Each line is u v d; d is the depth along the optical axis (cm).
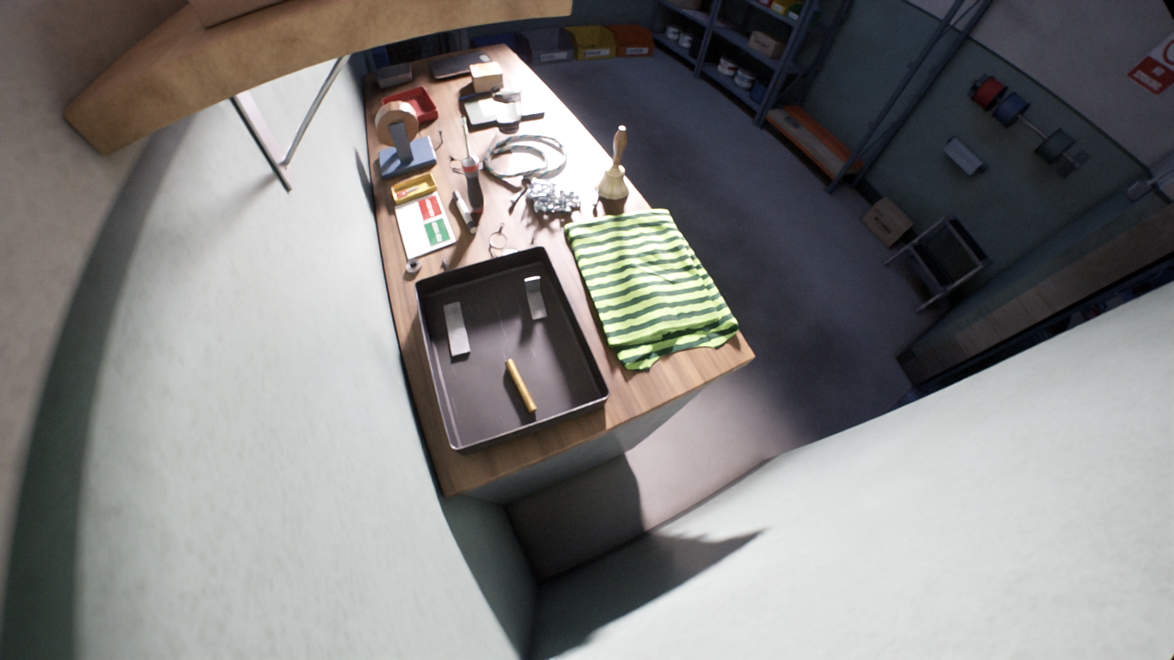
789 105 253.9
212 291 14.7
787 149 258.5
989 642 11.9
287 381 20.5
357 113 80.4
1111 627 7.6
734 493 110.2
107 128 7.6
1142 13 57.7
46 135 5.9
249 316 17.9
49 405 5.4
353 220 52.5
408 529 31.3
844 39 193.9
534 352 59.7
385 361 48.0
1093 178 97.0
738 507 88.6
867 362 168.7
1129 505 11.1
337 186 47.0
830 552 36.2
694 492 135.2
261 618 10.1
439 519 42.9
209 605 8.1
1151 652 5.7
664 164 227.1
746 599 37.5
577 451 70.3
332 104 53.3
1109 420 17.3
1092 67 80.9
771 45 224.4
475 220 72.7
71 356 6.3
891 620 19.1
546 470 77.3
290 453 17.9
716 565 55.5
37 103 5.6
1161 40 56.2
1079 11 75.8
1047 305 89.6
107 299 8.0
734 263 191.0
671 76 301.1
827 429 149.9
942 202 182.6
